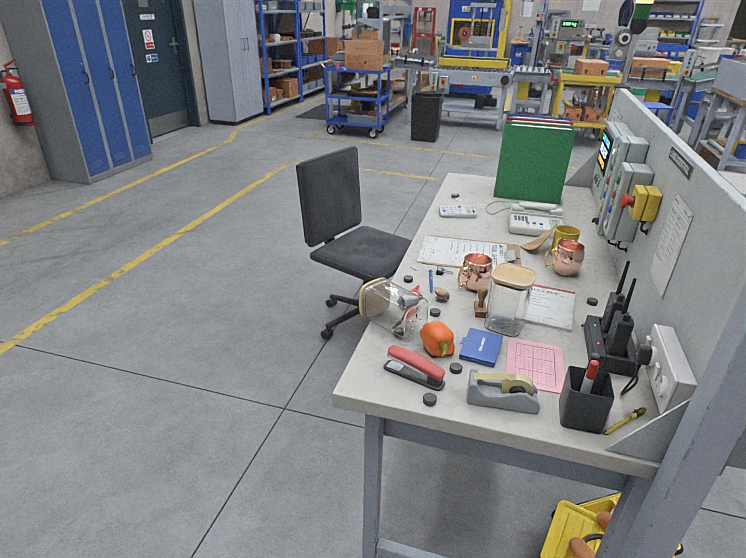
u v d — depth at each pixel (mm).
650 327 1176
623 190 1384
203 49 6373
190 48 6249
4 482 1768
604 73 5789
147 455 1885
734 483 1840
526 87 6564
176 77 6264
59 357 2380
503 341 1246
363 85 10352
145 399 2146
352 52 5942
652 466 920
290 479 1806
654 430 893
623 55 6578
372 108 6833
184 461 1865
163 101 6105
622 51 6560
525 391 1020
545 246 1746
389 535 1626
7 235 3556
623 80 2021
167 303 2821
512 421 1007
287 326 2651
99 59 4412
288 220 3925
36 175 4486
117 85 4653
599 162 1803
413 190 4627
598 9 12875
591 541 1461
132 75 4810
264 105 7437
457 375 1128
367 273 2256
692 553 1599
